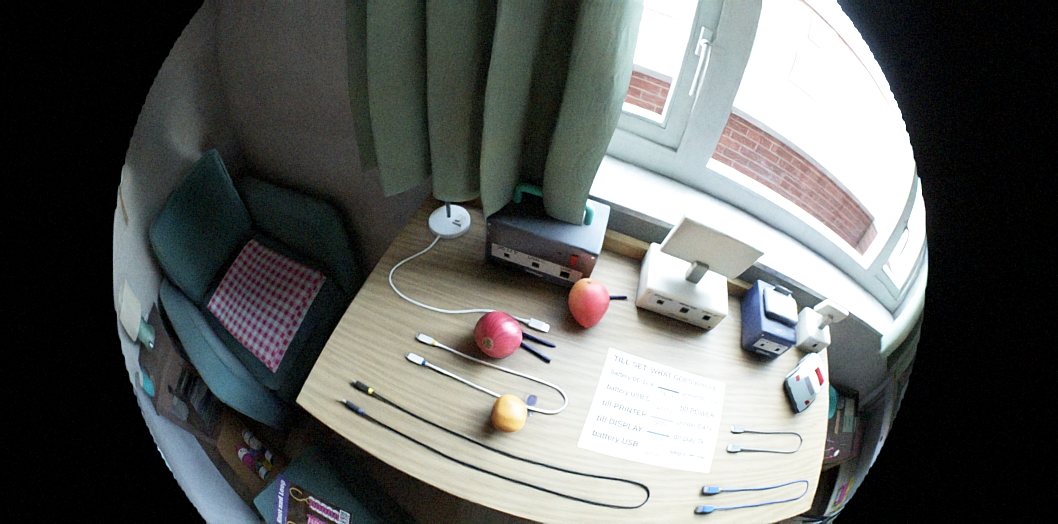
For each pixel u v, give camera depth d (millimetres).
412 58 441
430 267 639
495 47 342
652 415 488
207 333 626
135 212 390
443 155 551
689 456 436
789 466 380
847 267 599
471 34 381
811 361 474
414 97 505
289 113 780
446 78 430
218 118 814
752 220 671
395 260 642
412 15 375
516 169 584
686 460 431
